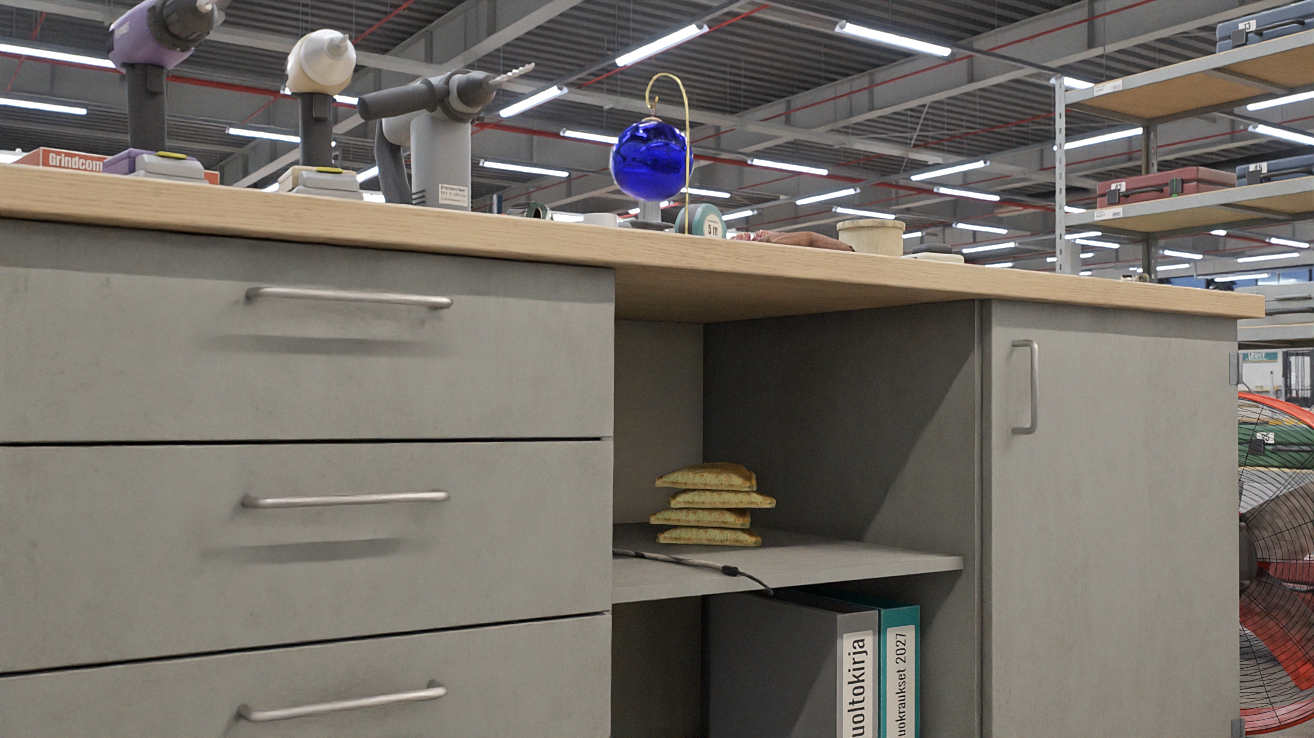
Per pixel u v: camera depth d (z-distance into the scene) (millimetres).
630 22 15539
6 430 974
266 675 1085
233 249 1076
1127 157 21098
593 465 1279
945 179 24790
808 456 1920
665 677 2108
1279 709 2368
